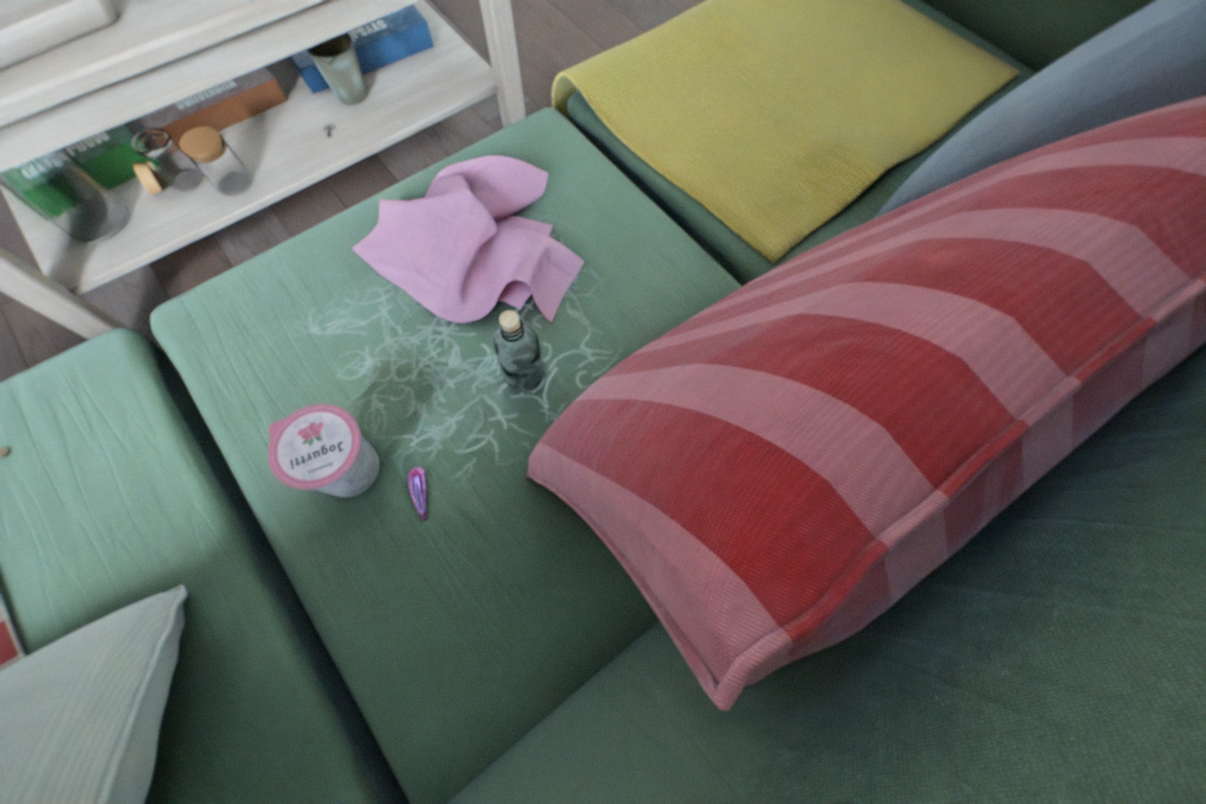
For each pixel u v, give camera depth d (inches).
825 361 6.87
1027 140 16.92
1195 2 14.51
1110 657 4.94
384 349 20.50
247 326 20.81
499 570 17.42
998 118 18.45
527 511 18.18
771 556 5.31
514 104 42.88
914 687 6.01
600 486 9.28
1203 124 7.95
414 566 17.42
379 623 16.74
